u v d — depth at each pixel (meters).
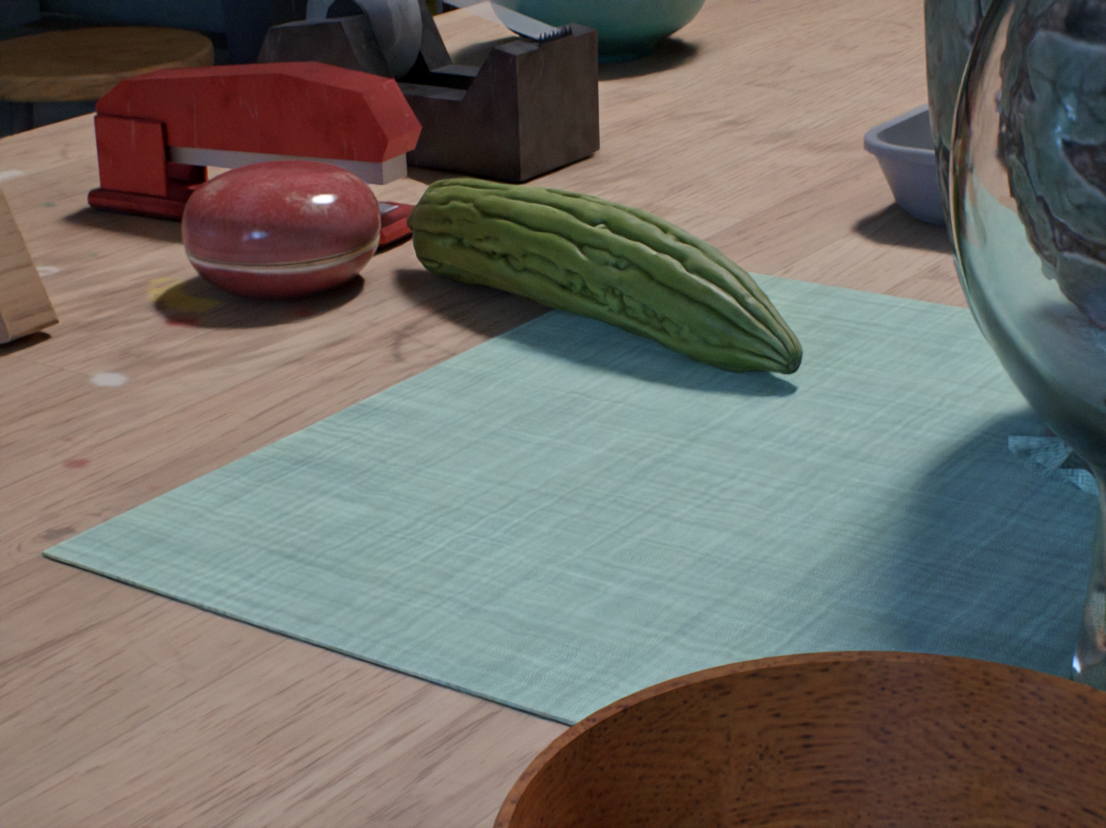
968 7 0.553
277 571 0.564
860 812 0.384
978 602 0.531
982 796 0.379
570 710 0.489
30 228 0.887
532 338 0.729
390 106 0.837
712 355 0.683
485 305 0.769
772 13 1.252
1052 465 0.598
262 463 0.634
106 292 0.801
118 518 0.601
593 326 0.738
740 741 0.383
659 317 0.694
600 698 0.493
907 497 0.592
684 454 0.628
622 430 0.647
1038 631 0.516
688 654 0.512
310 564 0.567
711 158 0.948
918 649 0.509
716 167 0.934
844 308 0.746
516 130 0.912
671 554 0.564
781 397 0.668
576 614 0.534
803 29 1.205
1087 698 0.369
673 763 0.377
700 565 0.557
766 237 0.833
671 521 0.584
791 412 0.656
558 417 0.660
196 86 0.868
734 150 0.960
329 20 0.966
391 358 0.720
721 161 0.943
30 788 0.469
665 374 0.691
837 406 0.659
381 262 0.822
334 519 0.594
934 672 0.382
